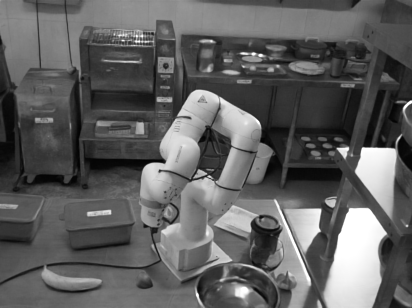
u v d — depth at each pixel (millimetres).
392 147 3935
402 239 1047
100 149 3515
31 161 3235
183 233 1371
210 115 1189
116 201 1519
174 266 1378
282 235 1570
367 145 3934
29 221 1393
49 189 3337
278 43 3688
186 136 1176
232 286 1325
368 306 1371
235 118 1192
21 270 1333
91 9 3452
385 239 1472
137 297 1277
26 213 1426
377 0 3647
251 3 3555
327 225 1616
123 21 3518
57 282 1263
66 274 1333
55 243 1446
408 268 1521
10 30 3463
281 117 4046
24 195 1505
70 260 1385
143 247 1462
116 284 1314
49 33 3503
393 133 3506
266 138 4037
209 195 1229
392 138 3526
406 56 1030
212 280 1309
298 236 1639
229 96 3901
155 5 3487
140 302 1263
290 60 3457
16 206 1453
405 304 1305
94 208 1476
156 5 3488
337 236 1495
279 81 3136
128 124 3394
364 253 1585
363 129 1316
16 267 1342
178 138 1168
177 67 3734
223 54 3274
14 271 1328
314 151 3652
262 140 4135
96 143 3490
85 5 3434
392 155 1379
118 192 3372
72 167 3294
